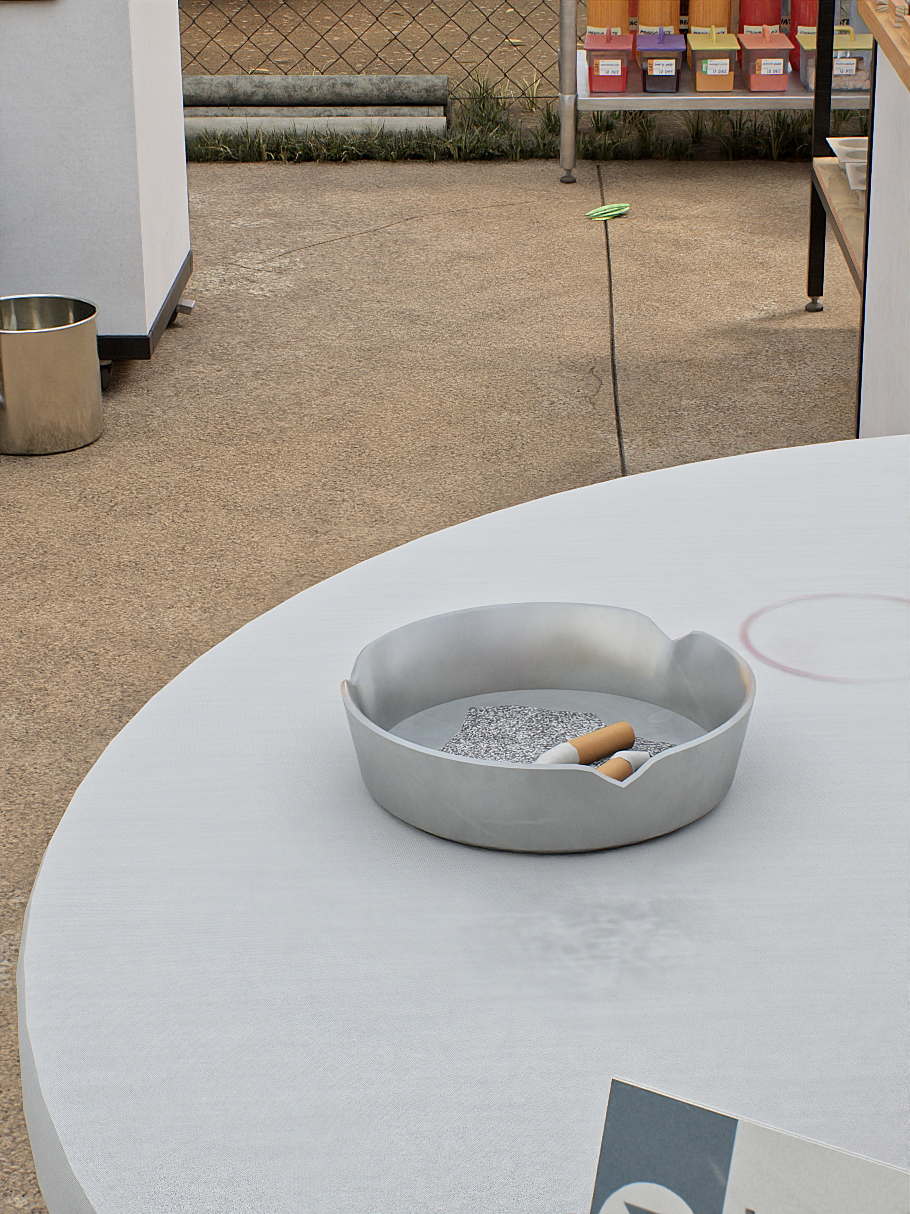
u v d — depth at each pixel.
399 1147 0.554
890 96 3.805
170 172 4.916
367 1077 0.579
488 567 0.864
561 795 0.661
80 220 4.560
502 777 0.660
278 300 5.242
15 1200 2.412
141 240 4.570
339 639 0.809
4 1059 2.636
